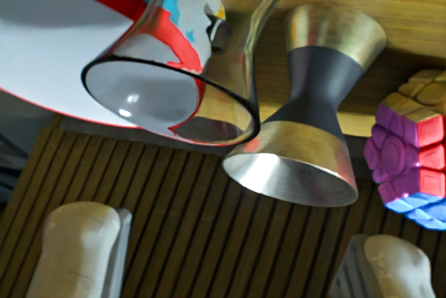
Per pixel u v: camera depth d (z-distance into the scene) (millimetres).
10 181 4593
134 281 2379
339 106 382
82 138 2726
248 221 2364
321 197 302
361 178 2319
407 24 287
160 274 2371
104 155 2658
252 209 2381
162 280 2351
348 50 289
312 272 2232
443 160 279
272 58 352
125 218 110
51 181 2674
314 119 275
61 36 293
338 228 2262
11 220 2647
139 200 2539
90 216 107
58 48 306
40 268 98
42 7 271
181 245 2393
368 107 373
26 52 321
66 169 2679
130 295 2358
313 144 264
